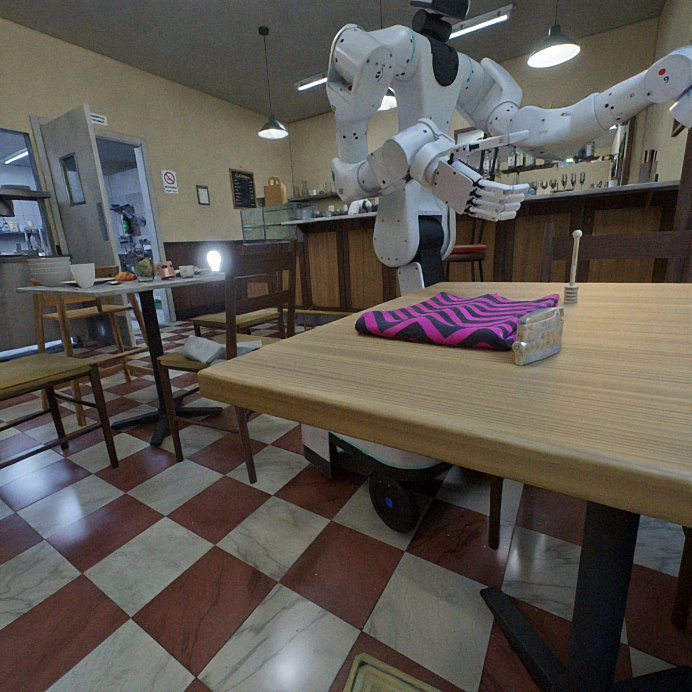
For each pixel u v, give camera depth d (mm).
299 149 6234
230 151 5279
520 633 757
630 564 515
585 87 4091
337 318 3858
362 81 839
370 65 820
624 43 3846
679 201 1104
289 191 6407
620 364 304
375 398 265
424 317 414
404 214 1005
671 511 170
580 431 206
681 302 533
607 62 3949
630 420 214
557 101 4251
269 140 5906
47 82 3448
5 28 3174
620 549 506
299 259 3921
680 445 187
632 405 232
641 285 710
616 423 212
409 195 986
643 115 3896
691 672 689
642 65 3813
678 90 689
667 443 190
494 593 861
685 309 487
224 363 367
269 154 5931
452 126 4898
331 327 501
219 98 5050
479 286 827
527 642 737
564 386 267
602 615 537
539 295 662
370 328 435
